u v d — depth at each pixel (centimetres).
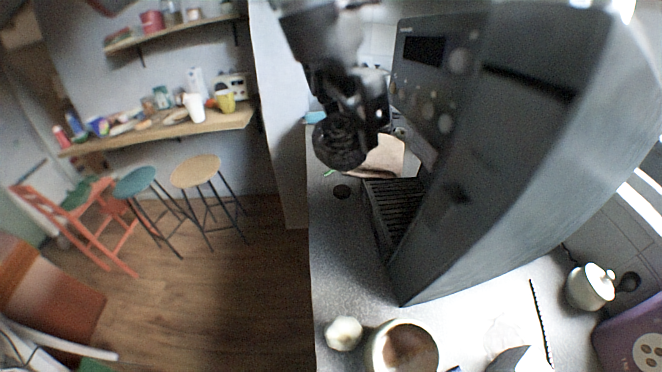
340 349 18.7
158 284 97.2
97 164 217.1
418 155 25.7
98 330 62.8
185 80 98.7
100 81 82.2
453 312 22.2
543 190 7.5
